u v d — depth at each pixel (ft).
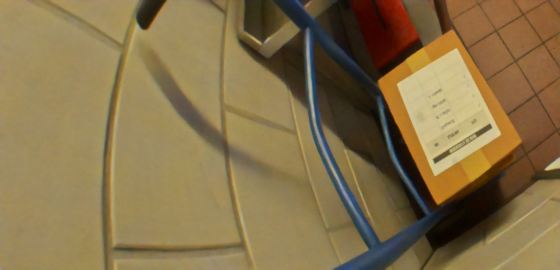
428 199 3.637
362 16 3.045
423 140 1.487
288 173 1.157
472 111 1.525
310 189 1.301
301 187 1.221
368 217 1.880
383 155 3.077
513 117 3.914
